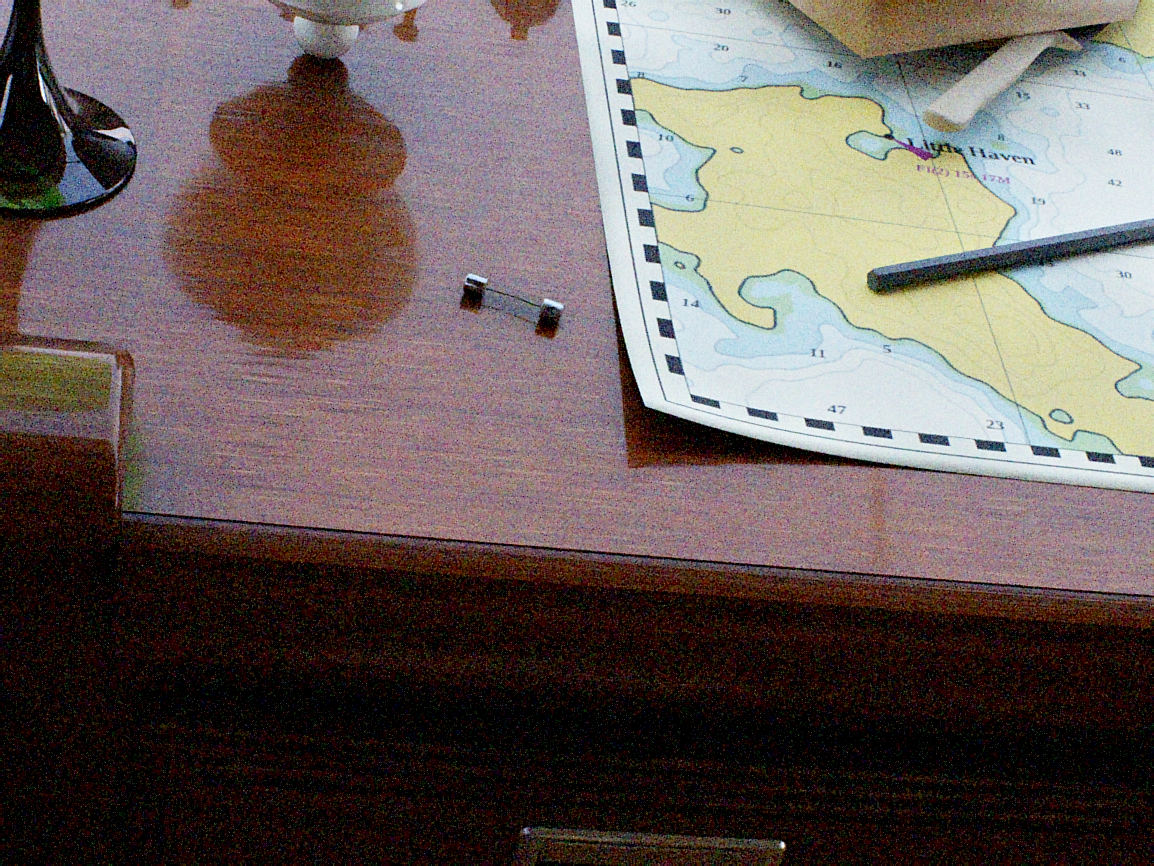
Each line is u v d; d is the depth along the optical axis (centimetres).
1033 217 82.3
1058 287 79.0
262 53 80.6
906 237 79.5
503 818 67.5
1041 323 77.0
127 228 71.0
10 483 57.8
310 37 79.7
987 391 73.3
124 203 72.0
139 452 63.1
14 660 64.6
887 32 85.2
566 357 70.3
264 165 75.2
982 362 74.5
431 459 65.4
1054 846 70.9
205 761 65.3
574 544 63.8
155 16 81.2
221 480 62.9
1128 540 68.8
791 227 78.5
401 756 66.3
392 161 76.8
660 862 69.3
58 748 67.1
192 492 62.3
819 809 68.9
